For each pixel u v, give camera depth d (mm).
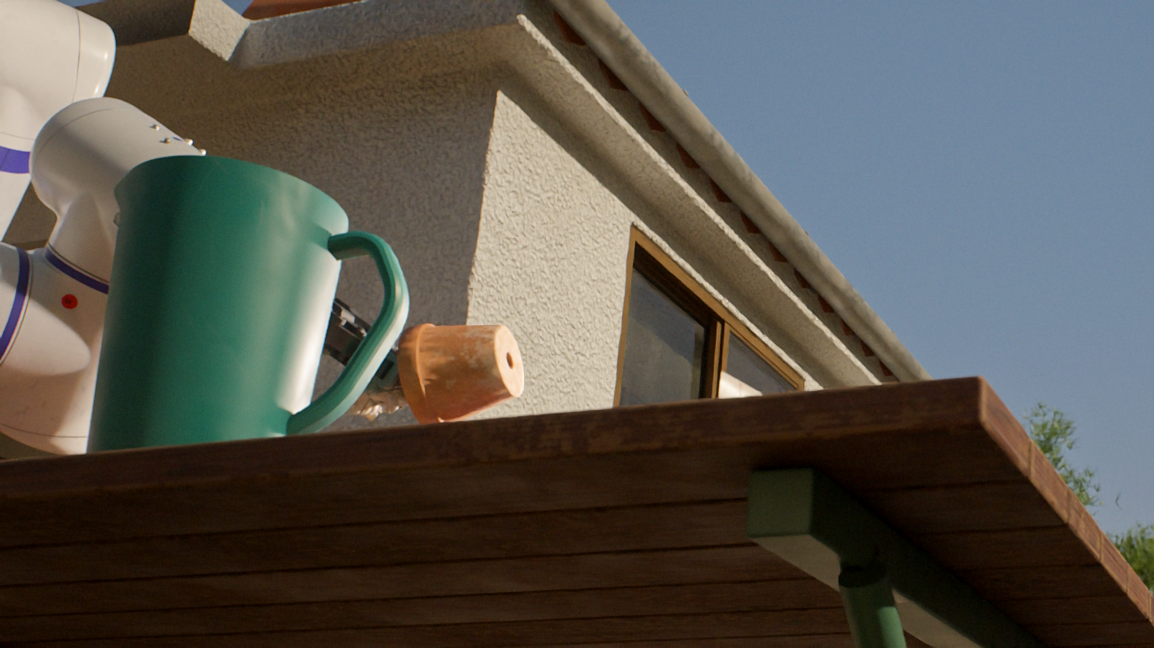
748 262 4342
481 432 587
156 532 696
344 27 3324
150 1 3350
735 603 834
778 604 835
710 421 560
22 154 1477
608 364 3703
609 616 883
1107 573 752
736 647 970
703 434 559
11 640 991
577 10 3271
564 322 3512
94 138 1060
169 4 3361
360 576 781
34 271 1047
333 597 835
